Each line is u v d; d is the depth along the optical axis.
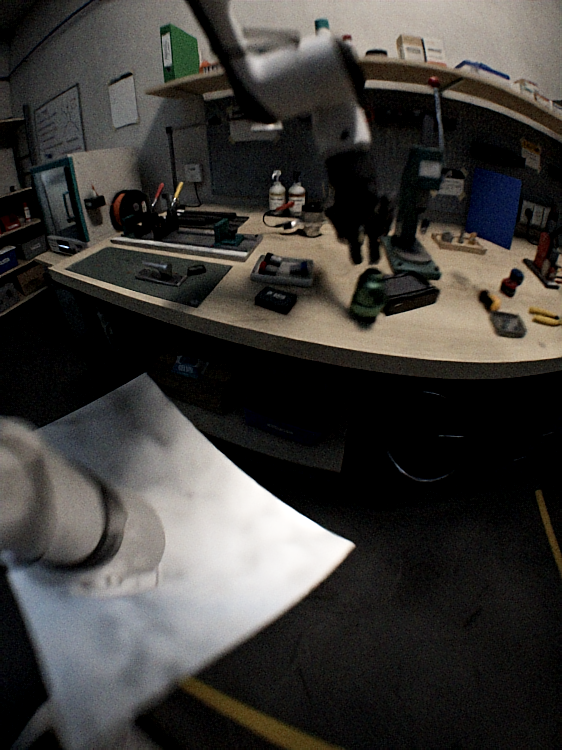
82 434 0.290
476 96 0.459
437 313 0.327
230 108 0.969
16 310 1.975
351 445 0.780
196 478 0.236
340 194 0.360
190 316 0.428
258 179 1.073
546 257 0.264
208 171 1.169
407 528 0.312
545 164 0.324
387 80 0.637
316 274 0.509
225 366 0.961
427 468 0.533
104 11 1.012
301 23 0.706
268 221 0.882
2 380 1.189
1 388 1.127
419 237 0.634
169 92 0.901
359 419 0.903
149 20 0.949
